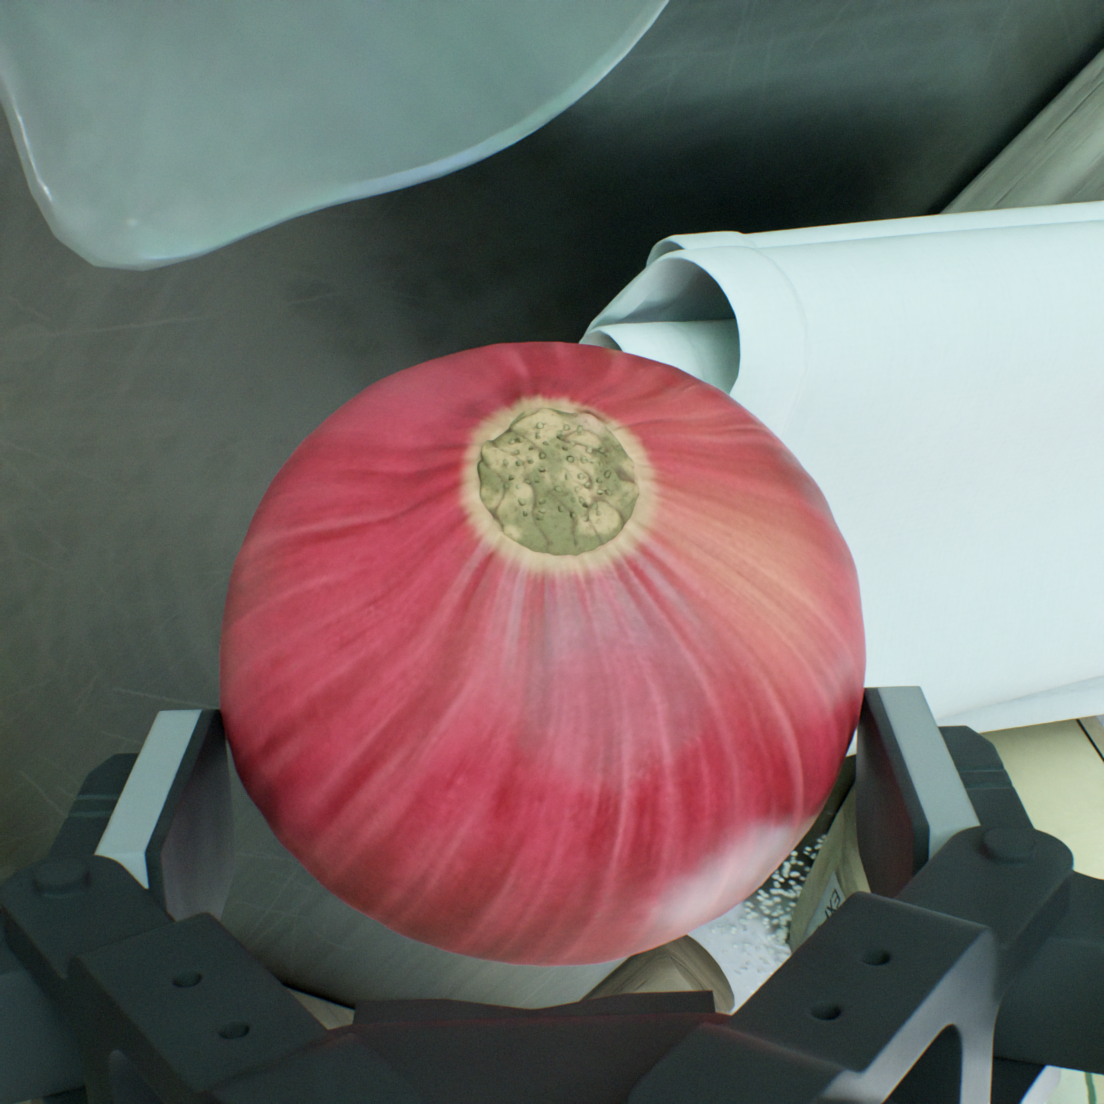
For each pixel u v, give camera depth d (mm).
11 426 349
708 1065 142
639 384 217
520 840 198
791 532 211
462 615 197
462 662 196
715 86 354
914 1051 153
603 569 198
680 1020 162
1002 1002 183
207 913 169
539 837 198
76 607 380
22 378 343
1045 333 309
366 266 353
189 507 374
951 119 377
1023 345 307
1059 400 322
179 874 201
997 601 349
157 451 363
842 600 214
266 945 467
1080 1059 182
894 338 290
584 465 200
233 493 376
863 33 357
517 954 212
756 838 207
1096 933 179
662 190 365
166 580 384
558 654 196
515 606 196
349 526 207
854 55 360
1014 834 184
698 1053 143
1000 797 205
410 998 501
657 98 351
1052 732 459
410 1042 160
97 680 394
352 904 218
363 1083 141
